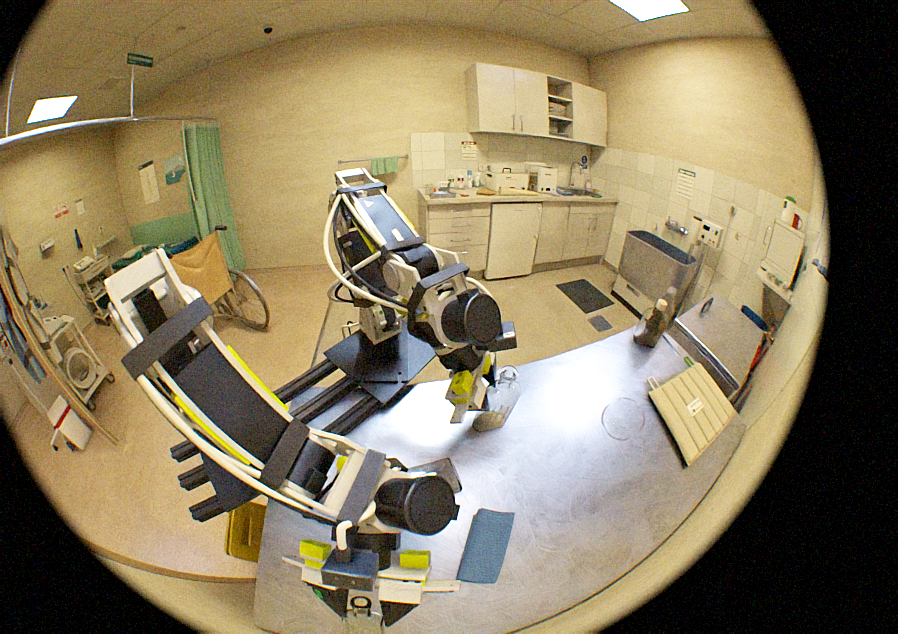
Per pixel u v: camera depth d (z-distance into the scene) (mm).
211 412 129
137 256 1963
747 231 494
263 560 127
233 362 166
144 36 680
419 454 368
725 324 332
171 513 347
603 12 906
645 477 160
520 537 172
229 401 147
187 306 147
